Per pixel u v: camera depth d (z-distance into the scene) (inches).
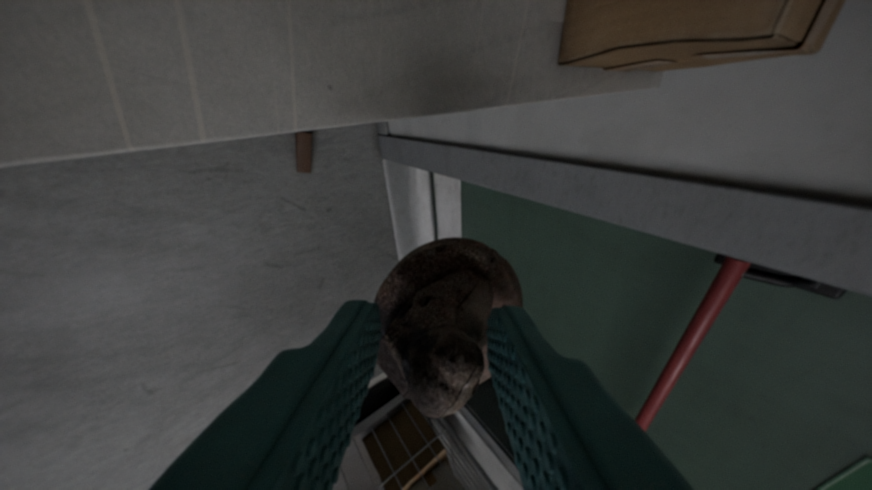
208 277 33.24
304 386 2.01
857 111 9.64
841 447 18.52
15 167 22.34
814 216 10.79
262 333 39.87
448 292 4.12
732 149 12.35
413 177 44.73
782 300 18.33
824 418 18.69
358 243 43.57
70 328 27.82
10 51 3.14
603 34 7.27
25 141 3.42
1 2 3.00
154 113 3.96
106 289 28.30
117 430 33.69
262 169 32.32
